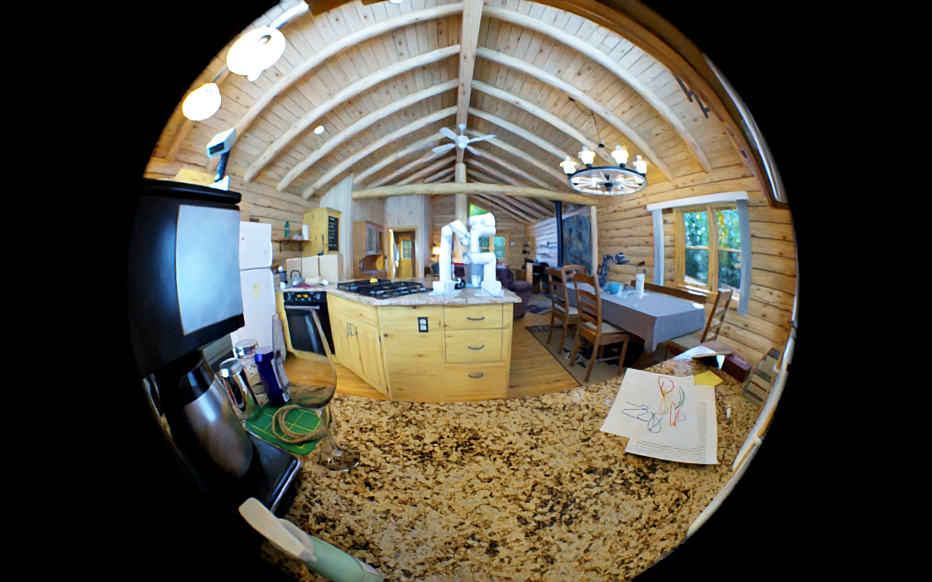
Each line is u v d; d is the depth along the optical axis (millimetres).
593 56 1058
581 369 2162
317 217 3619
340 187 4166
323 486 171
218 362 281
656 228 2588
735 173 719
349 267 4416
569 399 396
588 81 1608
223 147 222
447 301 1494
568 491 178
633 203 3200
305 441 246
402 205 6720
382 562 75
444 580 61
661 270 2580
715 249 1474
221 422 96
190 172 575
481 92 2886
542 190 4385
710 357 356
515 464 250
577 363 2313
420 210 6765
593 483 177
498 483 216
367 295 1641
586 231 5033
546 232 7863
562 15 701
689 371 348
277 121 1516
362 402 400
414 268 8011
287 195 2975
